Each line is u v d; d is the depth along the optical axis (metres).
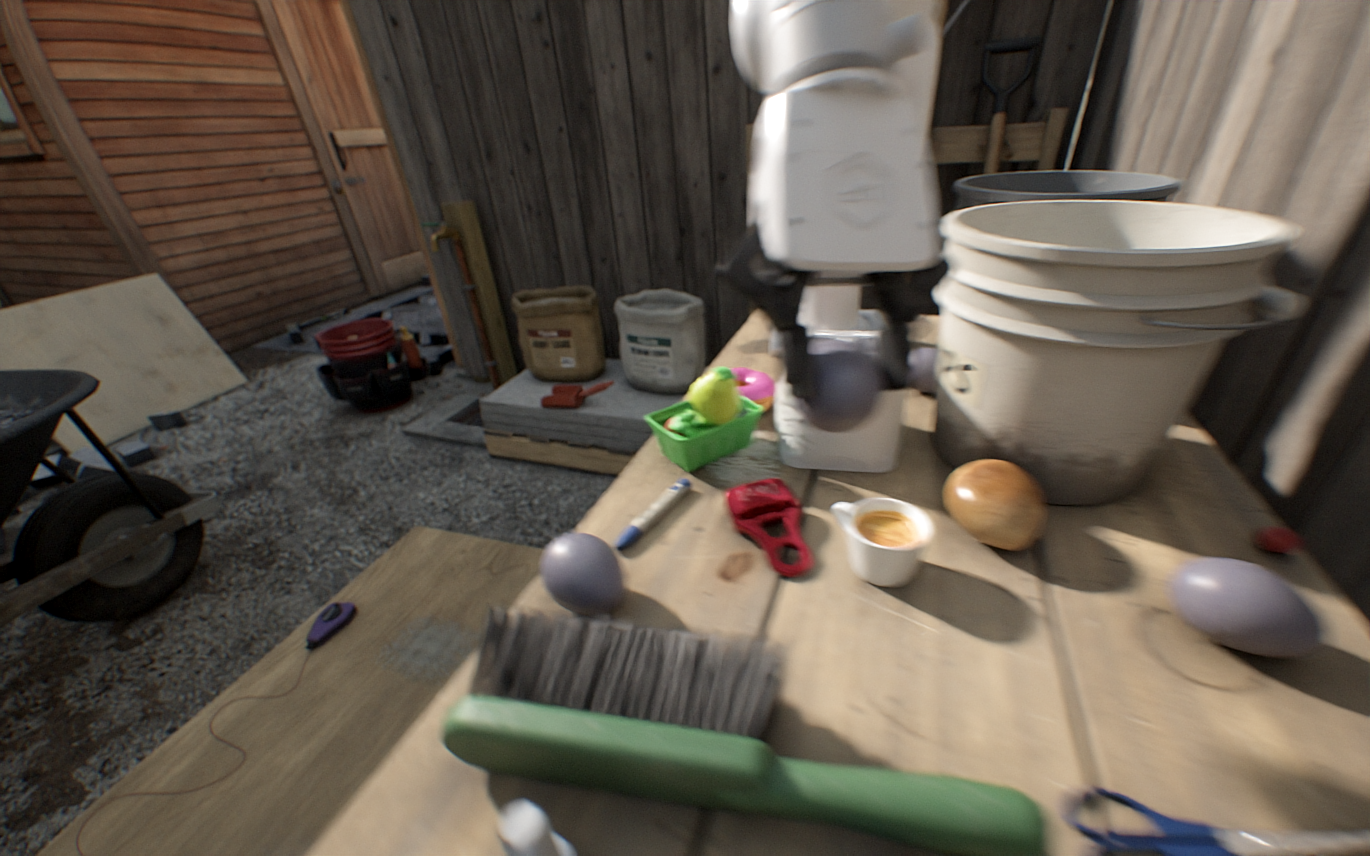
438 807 0.320
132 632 1.499
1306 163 0.615
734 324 2.179
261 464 2.237
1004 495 0.454
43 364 2.316
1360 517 0.488
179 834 1.056
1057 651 0.389
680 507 0.552
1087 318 0.423
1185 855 0.279
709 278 2.116
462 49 1.982
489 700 0.316
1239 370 0.680
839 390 0.314
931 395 0.731
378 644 1.411
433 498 1.954
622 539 0.498
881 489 0.560
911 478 0.573
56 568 1.314
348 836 0.310
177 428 2.543
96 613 1.429
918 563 0.468
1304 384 0.575
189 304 3.179
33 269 3.310
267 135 3.448
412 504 1.942
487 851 0.299
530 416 2.020
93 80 2.733
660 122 1.889
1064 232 0.592
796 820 0.304
